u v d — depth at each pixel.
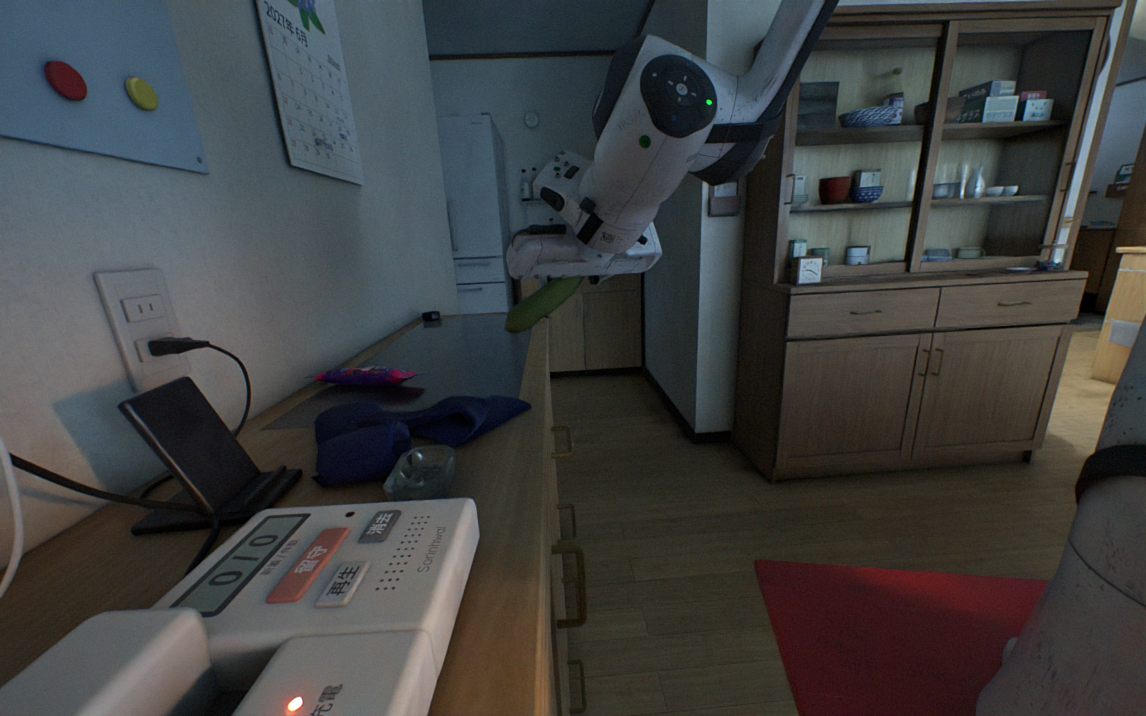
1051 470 2.036
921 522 1.727
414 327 1.308
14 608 0.313
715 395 2.391
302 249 0.821
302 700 0.194
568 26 3.062
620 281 3.505
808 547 1.622
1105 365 3.053
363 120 1.137
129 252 0.483
